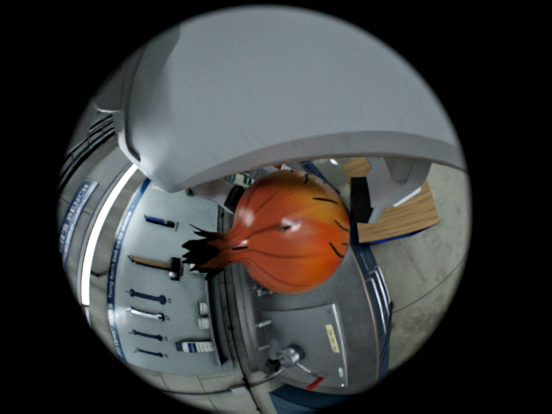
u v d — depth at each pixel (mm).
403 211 274
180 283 540
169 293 463
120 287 268
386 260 661
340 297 272
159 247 578
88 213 246
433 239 306
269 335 410
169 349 228
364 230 407
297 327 327
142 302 322
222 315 568
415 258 428
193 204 926
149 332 230
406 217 259
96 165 354
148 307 329
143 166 57
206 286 554
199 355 296
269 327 431
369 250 667
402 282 462
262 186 54
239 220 58
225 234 53
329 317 259
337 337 202
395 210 305
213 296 607
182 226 763
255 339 487
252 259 51
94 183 325
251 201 55
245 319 603
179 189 71
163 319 342
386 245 698
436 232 288
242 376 282
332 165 1342
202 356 300
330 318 255
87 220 225
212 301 582
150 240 559
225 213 1105
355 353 128
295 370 214
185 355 253
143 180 732
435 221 139
